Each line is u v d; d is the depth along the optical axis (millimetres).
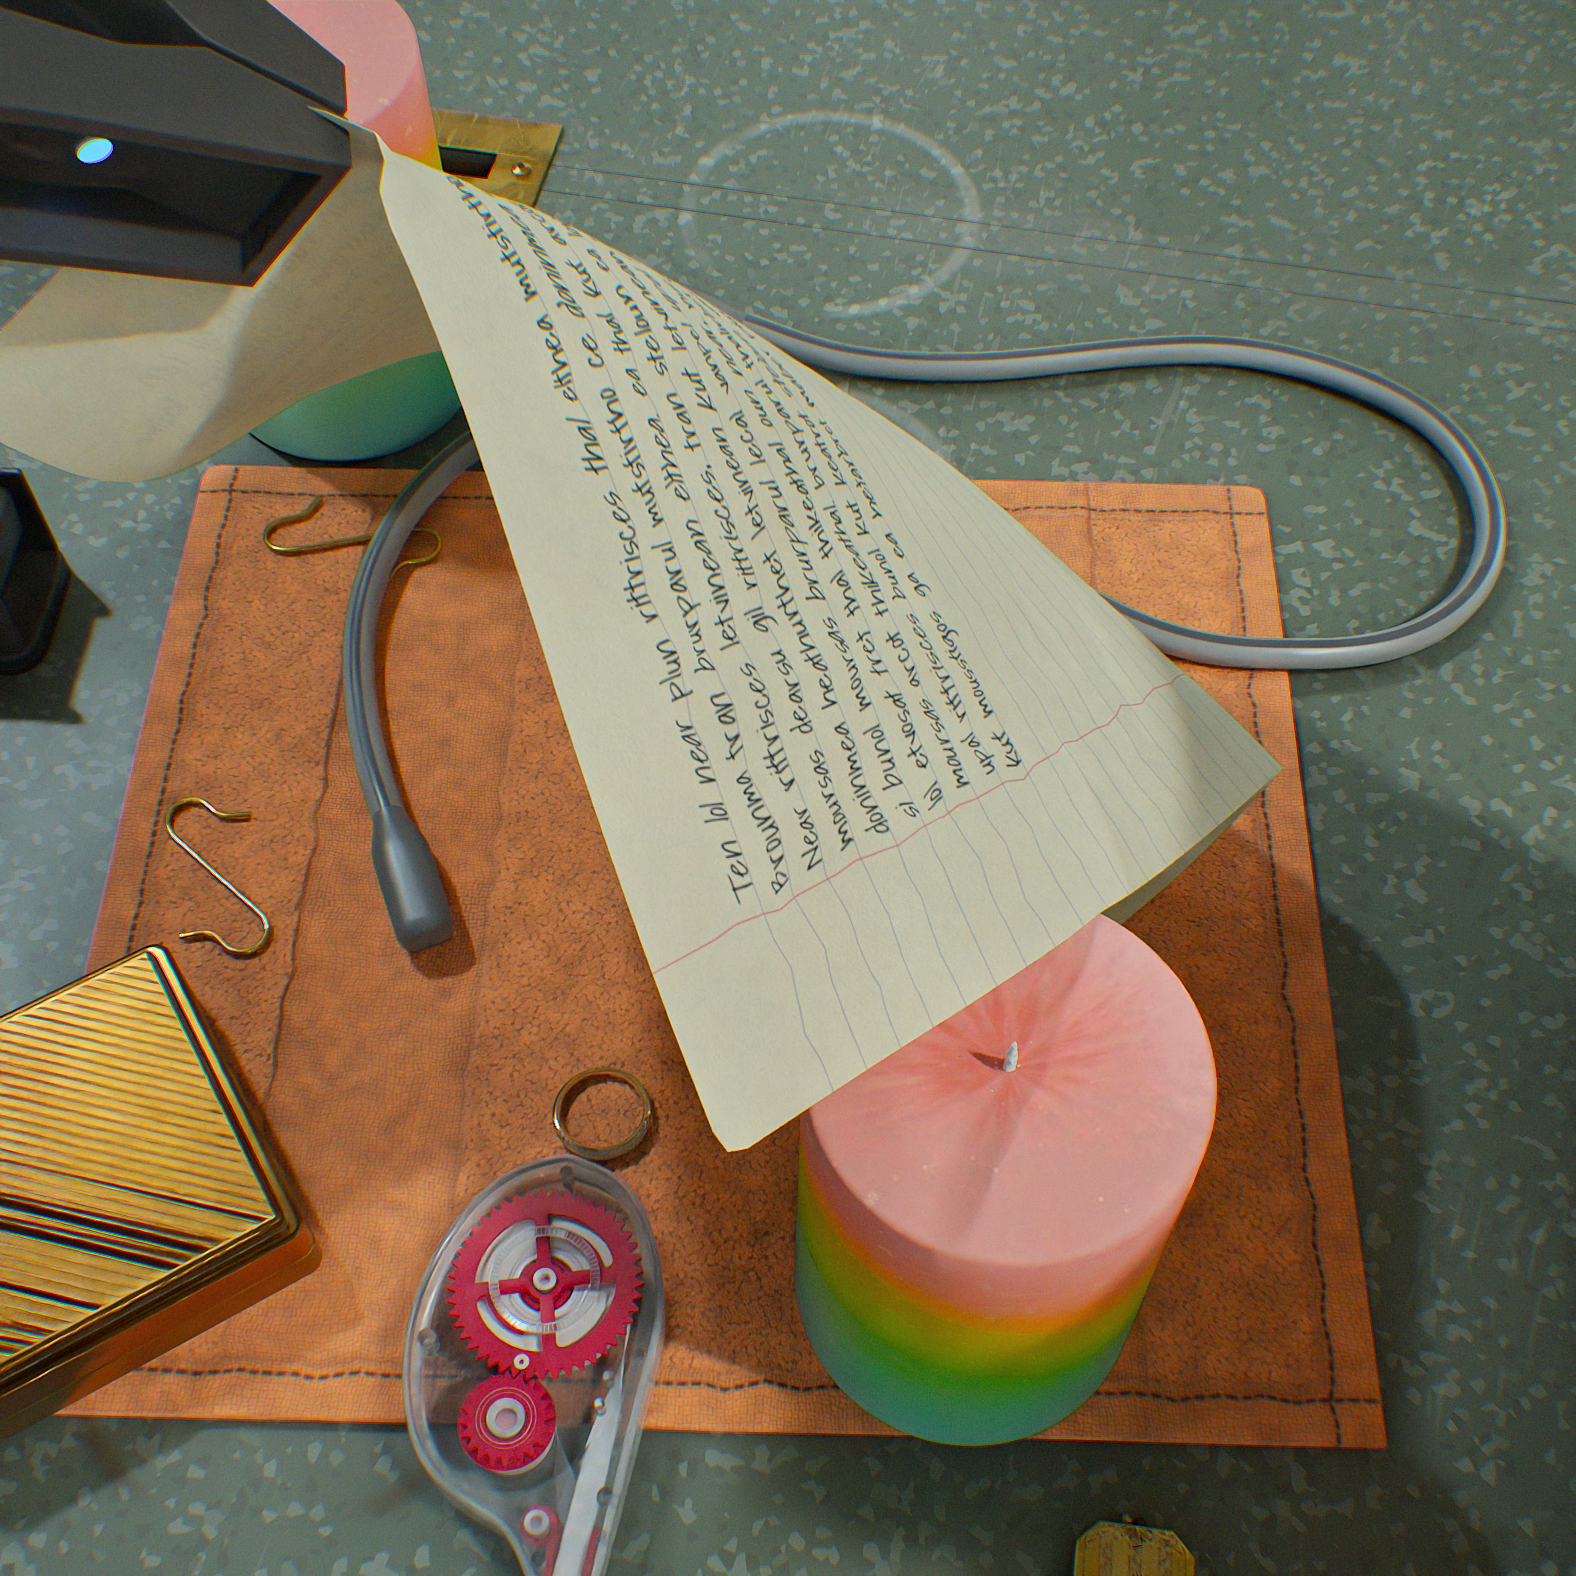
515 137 589
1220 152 588
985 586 356
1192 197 578
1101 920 332
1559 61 610
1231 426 530
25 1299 377
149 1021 407
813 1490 384
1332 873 457
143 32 247
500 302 264
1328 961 445
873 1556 378
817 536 312
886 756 309
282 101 250
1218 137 592
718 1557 377
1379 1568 376
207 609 494
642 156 587
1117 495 514
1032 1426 379
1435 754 475
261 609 494
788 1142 419
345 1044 431
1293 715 481
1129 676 381
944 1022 322
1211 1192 414
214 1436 389
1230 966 441
